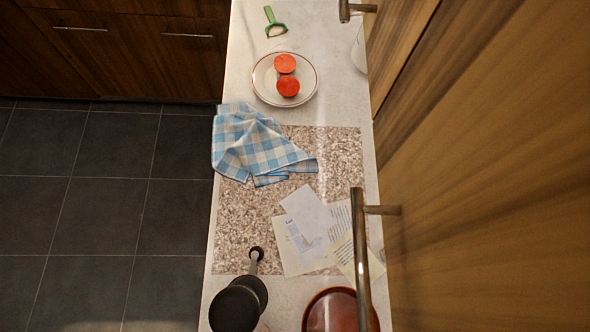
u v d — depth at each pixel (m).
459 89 0.203
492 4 0.175
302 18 1.065
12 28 1.347
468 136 0.192
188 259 1.630
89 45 1.424
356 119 0.936
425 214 0.244
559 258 0.130
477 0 0.188
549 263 0.134
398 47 0.309
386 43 0.344
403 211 0.286
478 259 0.180
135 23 1.307
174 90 1.725
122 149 1.825
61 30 1.347
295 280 0.763
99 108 1.910
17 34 1.377
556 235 0.131
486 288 0.173
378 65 0.369
